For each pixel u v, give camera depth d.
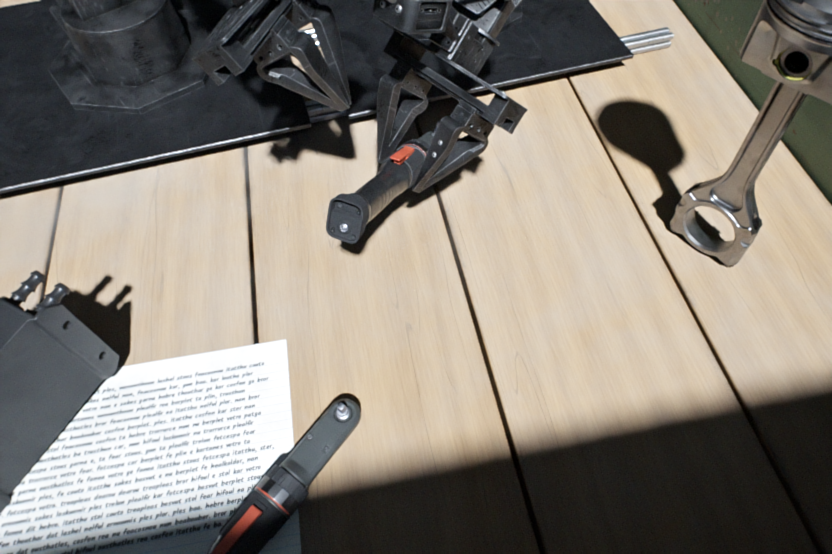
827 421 0.546
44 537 0.499
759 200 0.695
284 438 0.543
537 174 0.723
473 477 0.523
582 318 0.610
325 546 0.493
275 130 0.732
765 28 0.450
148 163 0.742
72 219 0.693
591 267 0.645
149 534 0.499
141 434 0.547
